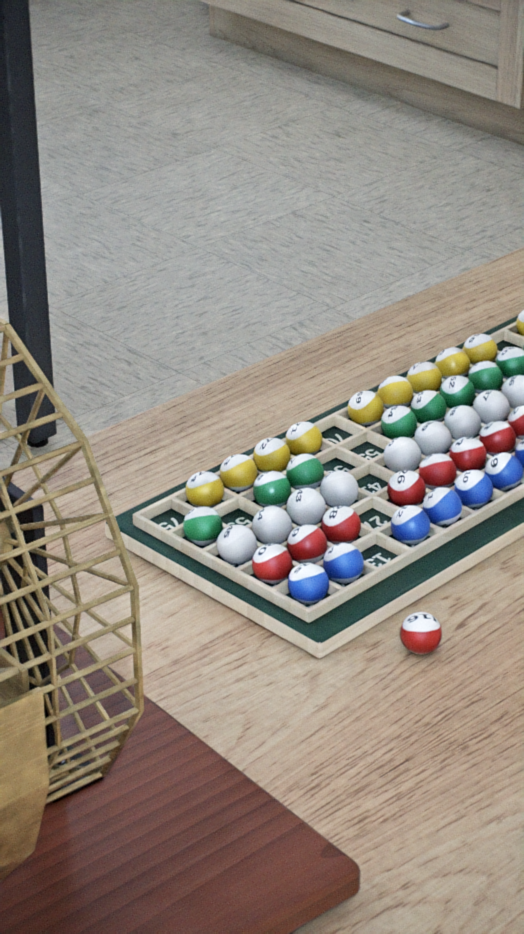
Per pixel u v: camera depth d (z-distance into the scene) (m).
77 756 0.947
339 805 0.957
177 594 1.110
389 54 3.729
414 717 1.015
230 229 3.354
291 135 3.716
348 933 0.883
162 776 0.939
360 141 3.688
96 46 4.149
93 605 0.757
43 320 2.646
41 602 0.746
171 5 4.377
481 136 3.706
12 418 2.806
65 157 3.631
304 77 3.982
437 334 1.379
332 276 3.195
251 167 3.585
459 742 0.997
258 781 0.973
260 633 1.078
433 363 1.301
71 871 0.883
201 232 3.344
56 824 0.910
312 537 1.101
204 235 3.334
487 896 0.903
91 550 1.149
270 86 3.939
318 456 1.200
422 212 3.409
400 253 3.268
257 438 1.258
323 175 3.551
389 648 1.066
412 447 1.184
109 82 3.964
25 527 0.822
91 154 3.642
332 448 1.208
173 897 0.869
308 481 1.167
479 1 3.522
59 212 3.419
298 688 1.036
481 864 0.921
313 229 3.352
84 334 3.026
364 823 0.946
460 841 0.935
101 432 1.266
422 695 1.030
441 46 3.635
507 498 1.160
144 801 0.923
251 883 0.876
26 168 2.533
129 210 3.424
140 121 3.782
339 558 1.084
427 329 1.386
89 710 0.982
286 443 1.207
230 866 0.885
